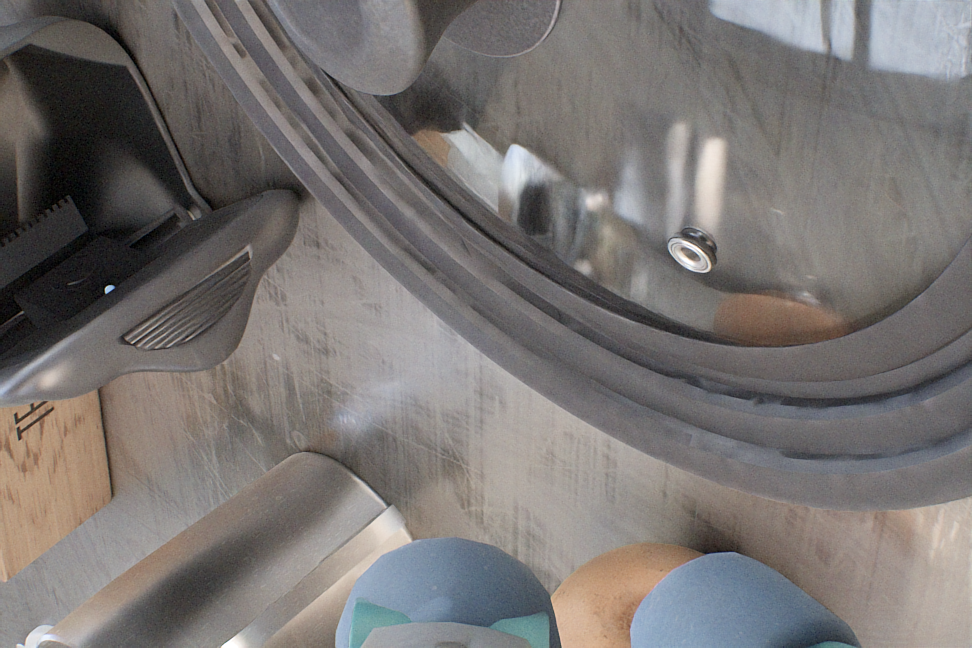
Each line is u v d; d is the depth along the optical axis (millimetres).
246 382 714
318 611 671
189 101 637
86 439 814
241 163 635
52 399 578
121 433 812
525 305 547
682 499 571
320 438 699
